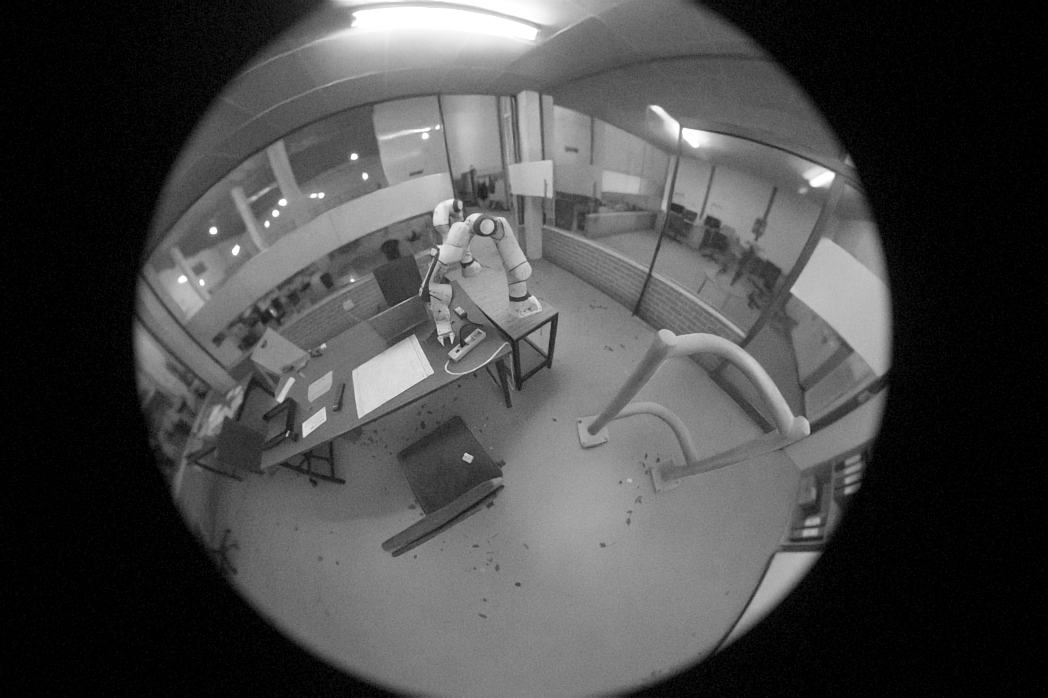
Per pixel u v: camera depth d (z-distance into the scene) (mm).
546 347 1916
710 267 3249
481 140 5939
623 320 2105
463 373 871
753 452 335
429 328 1118
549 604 450
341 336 1146
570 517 872
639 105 1277
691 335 549
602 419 1030
